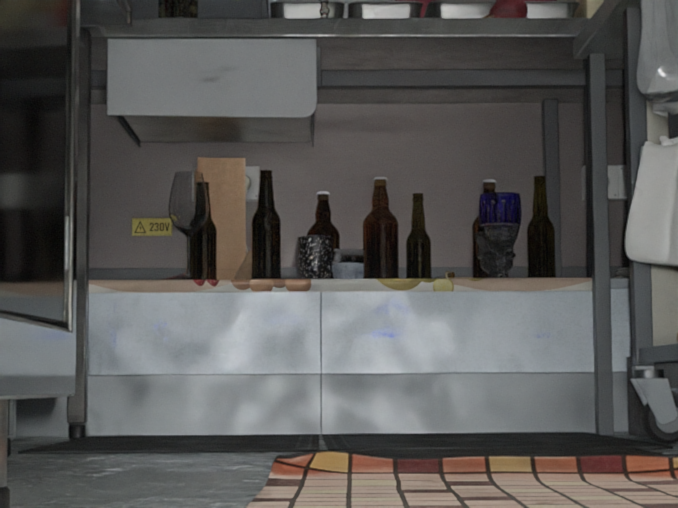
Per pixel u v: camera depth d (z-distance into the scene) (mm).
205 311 2725
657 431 2236
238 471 1583
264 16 3090
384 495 1167
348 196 3352
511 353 2731
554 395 2792
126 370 2711
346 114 3371
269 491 1219
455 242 3347
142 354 2715
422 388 2787
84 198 2629
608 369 2629
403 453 1891
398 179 3359
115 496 1232
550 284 2732
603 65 2684
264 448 2067
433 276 3326
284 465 1339
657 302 2677
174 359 2715
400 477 1326
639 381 2237
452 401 2786
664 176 1891
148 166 3348
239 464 1725
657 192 1892
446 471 1351
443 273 3327
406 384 2787
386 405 2782
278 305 2730
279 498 1143
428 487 1253
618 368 2733
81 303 2610
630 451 1906
